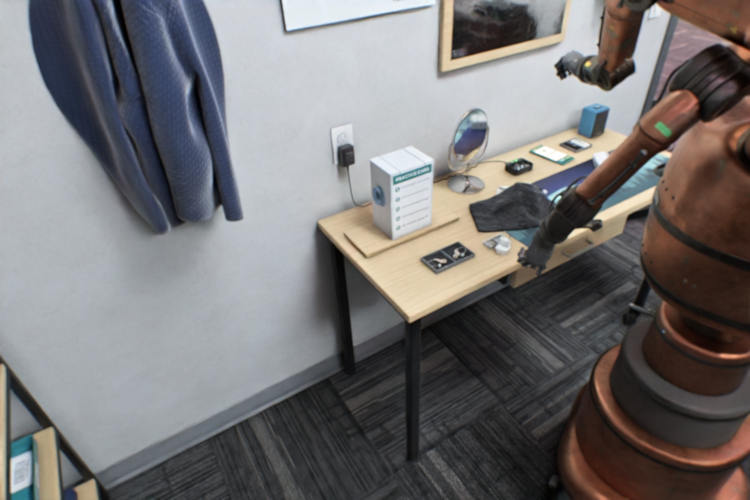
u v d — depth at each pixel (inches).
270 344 68.21
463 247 55.01
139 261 51.55
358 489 63.70
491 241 56.03
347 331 71.95
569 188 38.53
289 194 57.33
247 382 69.61
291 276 63.93
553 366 78.17
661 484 47.74
